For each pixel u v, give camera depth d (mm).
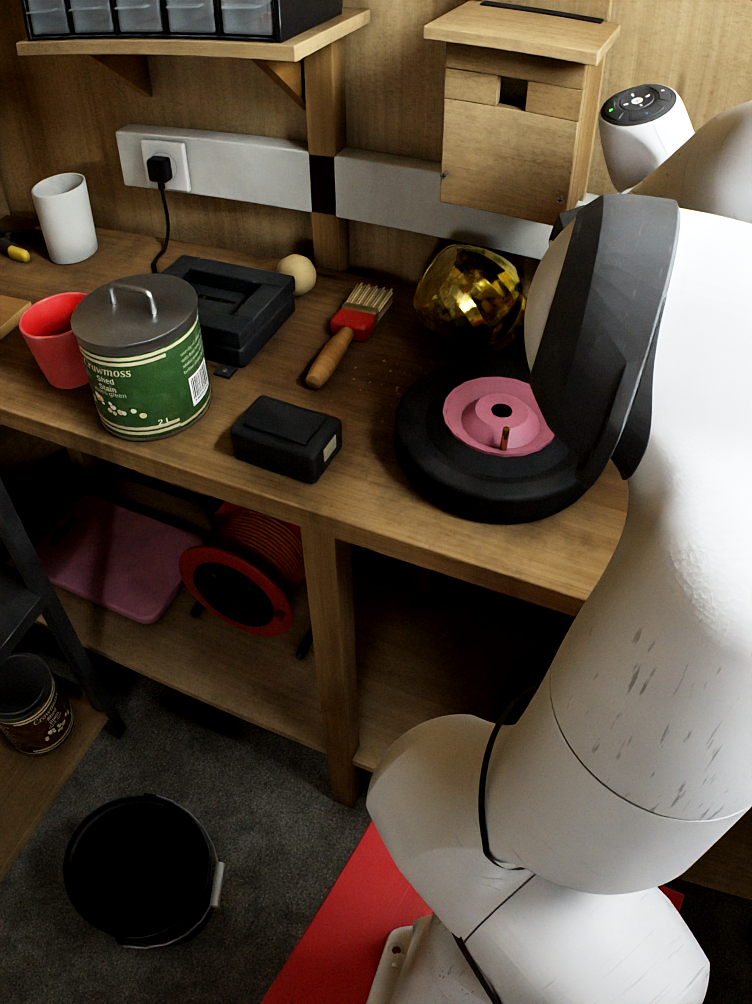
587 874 318
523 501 815
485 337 975
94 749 1618
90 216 1214
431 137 1018
